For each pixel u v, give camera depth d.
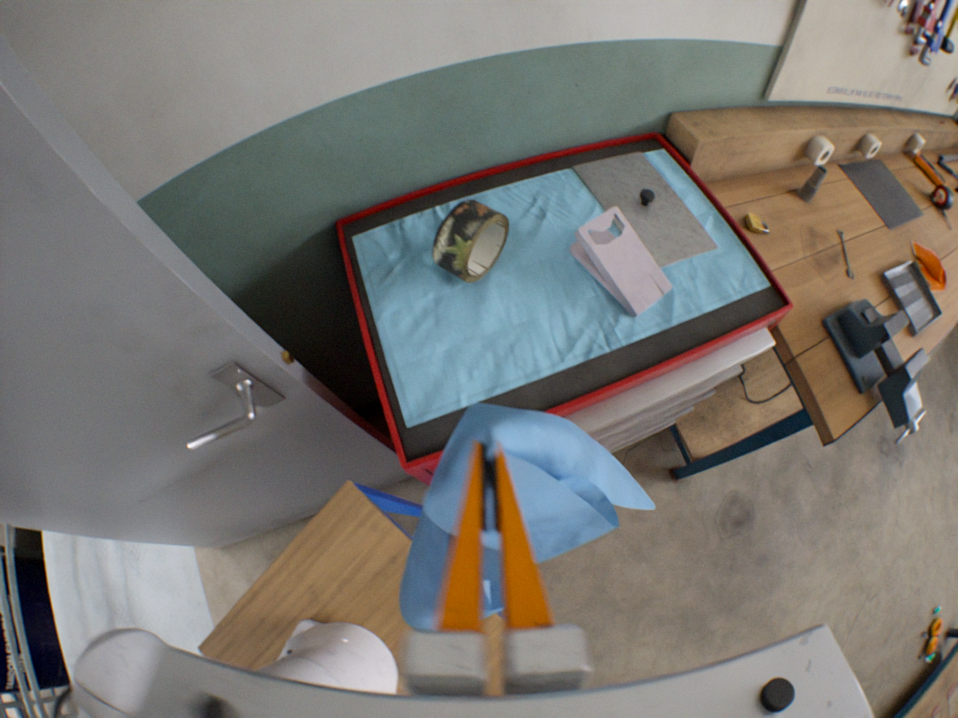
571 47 0.516
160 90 0.351
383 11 0.391
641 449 1.443
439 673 0.059
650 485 1.390
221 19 0.313
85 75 0.267
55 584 1.334
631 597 1.248
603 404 0.578
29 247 0.203
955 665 0.616
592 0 0.439
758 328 0.583
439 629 0.071
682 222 0.645
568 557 1.328
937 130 0.742
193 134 0.433
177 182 0.485
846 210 0.744
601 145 0.726
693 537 1.300
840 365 0.603
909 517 1.136
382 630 0.487
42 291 0.243
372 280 0.650
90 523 0.707
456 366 0.582
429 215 0.691
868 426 1.339
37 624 2.258
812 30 0.472
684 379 0.579
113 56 0.272
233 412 0.591
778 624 1.111
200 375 0.476
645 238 0.637
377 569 0.521
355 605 0.503
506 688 0.061
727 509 1.319
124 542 1.432
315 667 0.344
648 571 1.276
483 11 0.430
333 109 0.503
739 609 1.167
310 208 0.652
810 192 0.725
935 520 1.087
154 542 1.033
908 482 1.199
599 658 1.175
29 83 0.123
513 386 0.565
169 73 0.338
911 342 0.597
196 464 0.689
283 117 0.480
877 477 1.246
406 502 0.865
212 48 0.341
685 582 1.241
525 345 0.585
